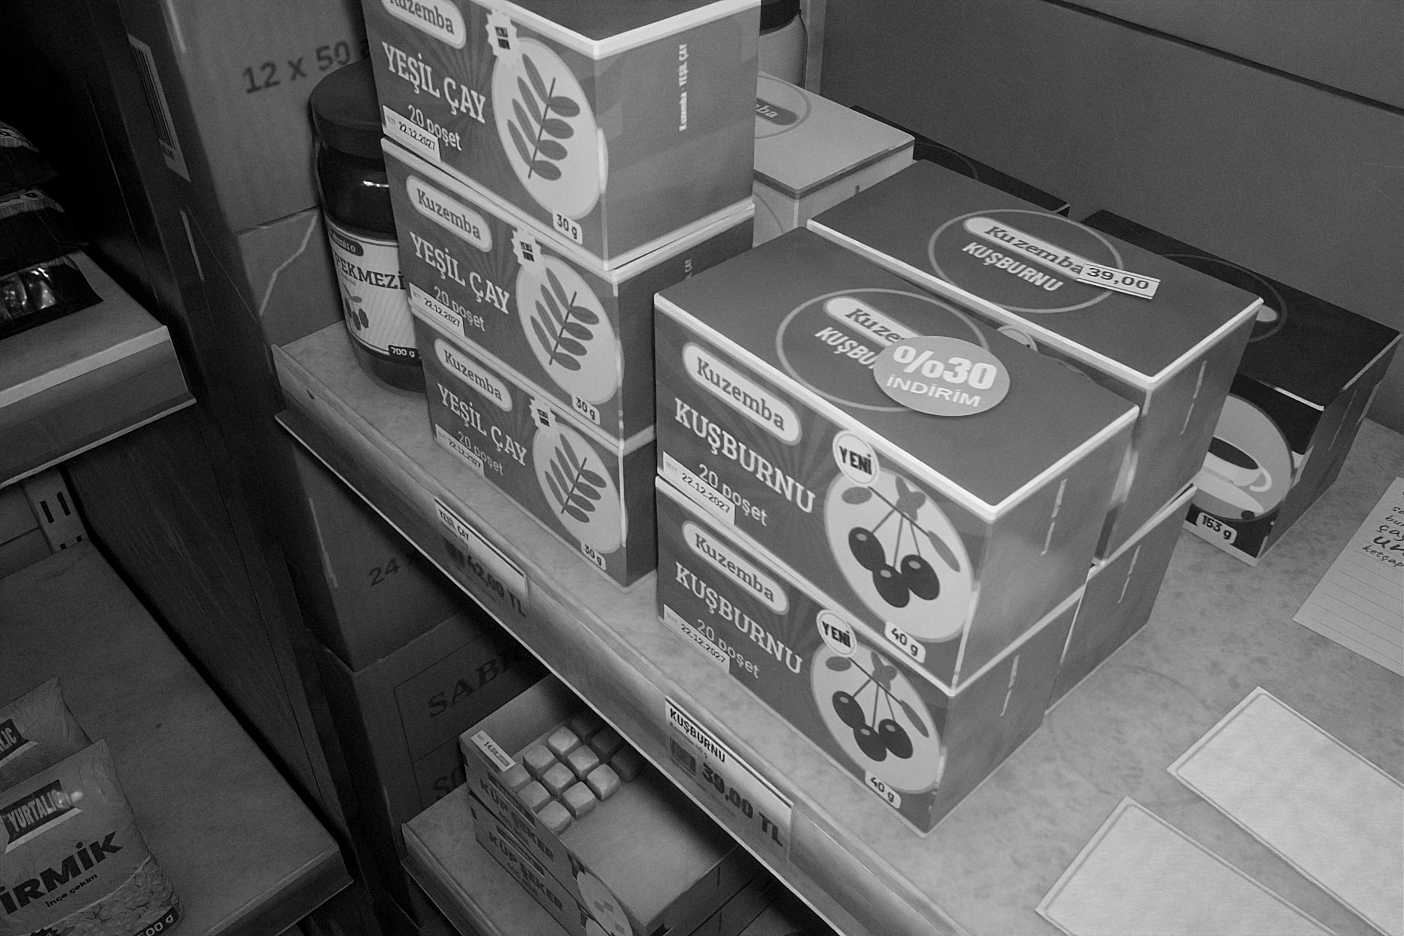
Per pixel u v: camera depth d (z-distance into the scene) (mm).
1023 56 607
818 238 383
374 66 417
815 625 375
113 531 987
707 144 368
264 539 651
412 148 423
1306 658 438
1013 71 615
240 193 576
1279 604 458
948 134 663
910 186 409
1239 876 371
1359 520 493
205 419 612
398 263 495
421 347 491
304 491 692
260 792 881
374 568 760
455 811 837
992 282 366
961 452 304
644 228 367
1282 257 556
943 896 366
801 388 325
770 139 435
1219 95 543
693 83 352
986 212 396
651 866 744
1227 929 358
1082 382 327
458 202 414
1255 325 459
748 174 388
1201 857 375
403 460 512
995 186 541
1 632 993
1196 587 464
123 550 993
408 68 400
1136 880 369
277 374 640
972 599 309
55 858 702
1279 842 380
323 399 552
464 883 796
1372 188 513
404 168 430
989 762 388
